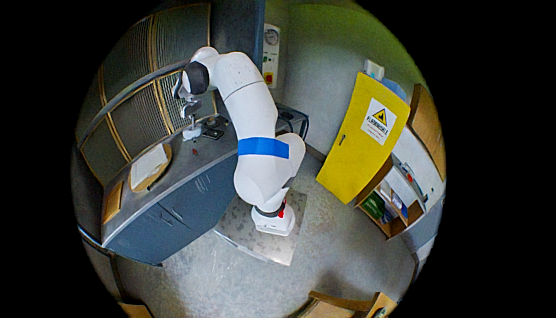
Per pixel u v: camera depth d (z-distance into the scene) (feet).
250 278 2.775
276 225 1.553
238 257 3.225
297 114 3.598
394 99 1.179
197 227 2.839
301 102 5.391
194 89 0.755
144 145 2.154
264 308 2.053
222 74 0.615
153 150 1.956
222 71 0.604
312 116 5.350
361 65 2.036
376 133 2.236
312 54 3.320
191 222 2.536
